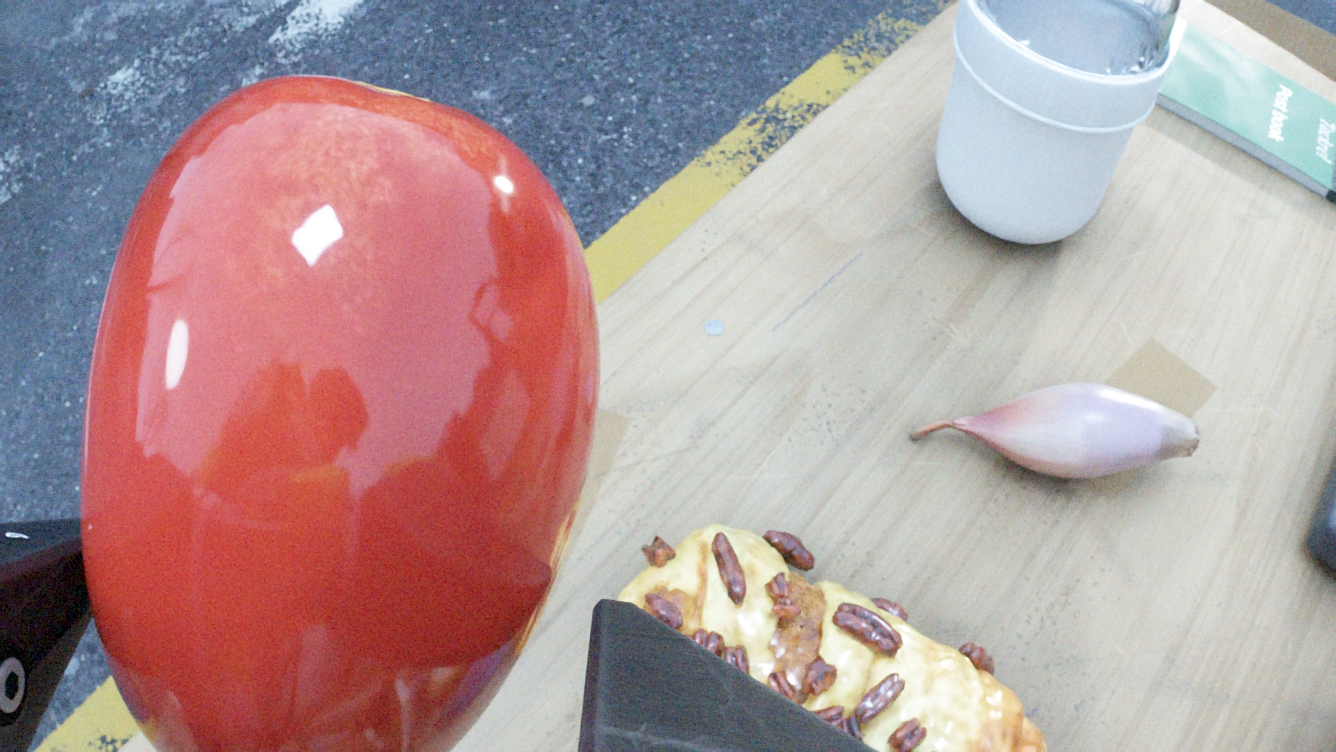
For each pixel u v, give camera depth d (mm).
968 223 530
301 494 76
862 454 448
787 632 358
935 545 424
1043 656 396
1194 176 565
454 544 83
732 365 472
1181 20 649
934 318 492
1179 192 556
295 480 76
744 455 446
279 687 80
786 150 555
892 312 493
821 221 525
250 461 75
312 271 75
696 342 479
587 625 399
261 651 79
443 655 87
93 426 81
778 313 490
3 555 84
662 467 441
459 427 81
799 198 534
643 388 463
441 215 81
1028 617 406
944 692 338
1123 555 422
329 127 81
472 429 82
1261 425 464
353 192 78
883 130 568
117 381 78
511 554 89
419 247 79
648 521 426
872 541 424
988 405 465
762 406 460
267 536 76
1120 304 504
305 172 78
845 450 449
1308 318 506
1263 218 549
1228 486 443
